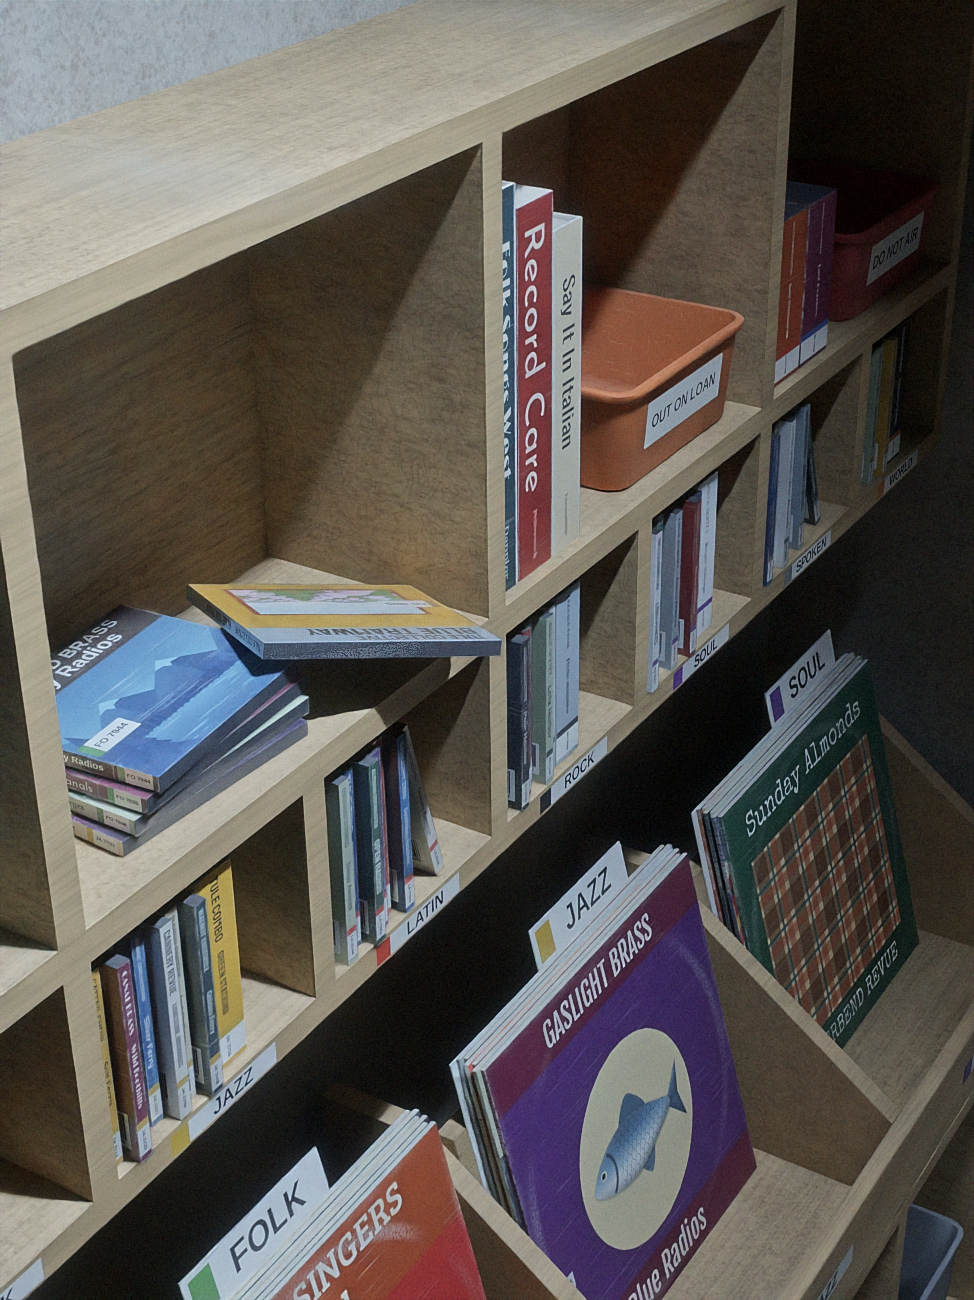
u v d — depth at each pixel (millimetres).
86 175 991
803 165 1813
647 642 1450
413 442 1216
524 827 1356
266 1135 1512
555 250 1219
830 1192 1796
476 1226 1494
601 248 1535
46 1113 1029
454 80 1141
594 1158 1602
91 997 996
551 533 1305
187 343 1196
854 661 1986
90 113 1090
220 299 1212
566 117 1501
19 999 949
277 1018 1165
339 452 1250
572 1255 1579
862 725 1980
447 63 1174
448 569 1243
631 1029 1644
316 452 1260
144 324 1160
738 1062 1811
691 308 1496
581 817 1845
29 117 1053
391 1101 1668
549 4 1304
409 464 1225
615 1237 1630
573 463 1307
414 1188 1415
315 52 1201
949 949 2091
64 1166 1041
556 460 1286
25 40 1037
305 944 1165
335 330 1211
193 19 1140
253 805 1075
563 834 1821
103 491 1166
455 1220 1454
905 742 2051
